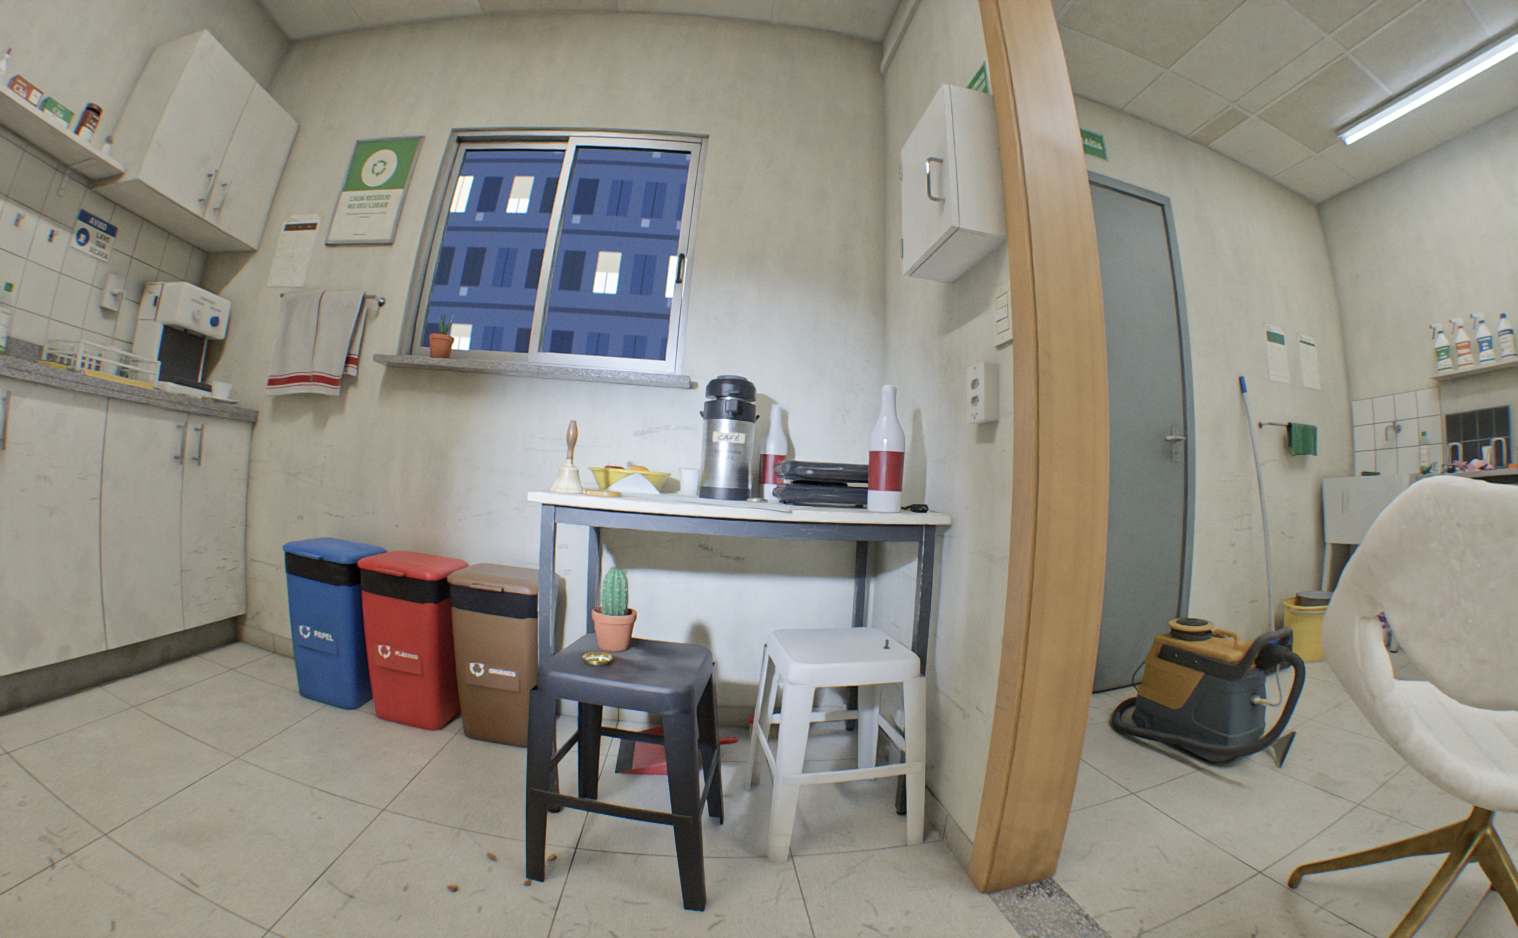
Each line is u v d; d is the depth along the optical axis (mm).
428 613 1258
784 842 927
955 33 1296
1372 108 1555
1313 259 2387
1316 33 1329
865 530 1184
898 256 1751
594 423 1673
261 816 609
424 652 1241
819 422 1784
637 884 794
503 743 1250
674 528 1123
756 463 1736
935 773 1112
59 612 550
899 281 1729
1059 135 1005
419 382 1592
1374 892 423
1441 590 327
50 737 374
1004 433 1030
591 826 964
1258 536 2048
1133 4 1557
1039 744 836
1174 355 2068
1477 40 865
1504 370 1295
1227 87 1832
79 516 667
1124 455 1960
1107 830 934
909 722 1035
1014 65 1014
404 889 603
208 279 1462
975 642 1044
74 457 662
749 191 1849
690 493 1608
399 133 1672
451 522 1557
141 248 1097
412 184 1661
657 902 750
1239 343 2156
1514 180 1111
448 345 1563
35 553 503
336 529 1477
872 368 1835
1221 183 2290
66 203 714
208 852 440
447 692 1307
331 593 1206
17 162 477
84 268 846
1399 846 372
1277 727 929
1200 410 2058
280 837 583
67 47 520
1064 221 973
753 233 1831
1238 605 1985
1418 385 1830
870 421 1811
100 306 942
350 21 1621
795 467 1328
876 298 1869
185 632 1065
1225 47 1609
